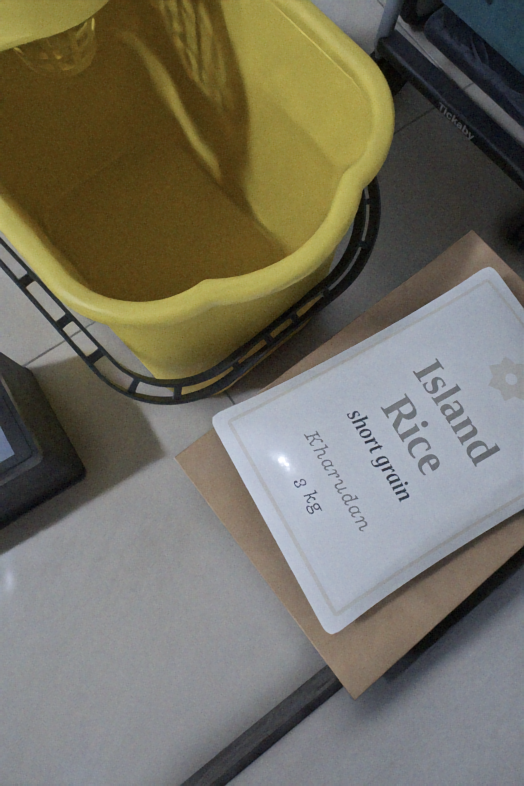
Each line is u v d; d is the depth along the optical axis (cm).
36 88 78.7
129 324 46.3
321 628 56.6
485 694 44.5
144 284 90.7
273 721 71.4
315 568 53.7
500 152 82.3
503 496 54.1
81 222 93.4
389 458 53.8
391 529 53.0
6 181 81.6
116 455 85.5
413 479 53.4
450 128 100.7
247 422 57.1
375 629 56.6
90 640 79.1
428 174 98.4
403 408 54.9
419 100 102.2
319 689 70.3
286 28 56.7
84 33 65.9
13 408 69.3
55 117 83.4
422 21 104.3
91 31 61.8
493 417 55.1
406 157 99.2
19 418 69.0
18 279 56.5
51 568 81.4
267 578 57.7
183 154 96.8
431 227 95.8
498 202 97.1
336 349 63.9
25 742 76.0
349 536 53.2
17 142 82.2
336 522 53.5
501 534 59.0
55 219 93.4
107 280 90.8
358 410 55.2
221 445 61.1
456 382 55.9
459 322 58.7
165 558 81.9
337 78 55.4
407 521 53.0
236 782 64.7
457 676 50.6
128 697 77.4
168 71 83.3
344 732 56.4
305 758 57.3
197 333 56.5
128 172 95.8
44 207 92.9
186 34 72.7
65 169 91.5
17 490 73.5
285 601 57.2
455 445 54.1
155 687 77.7
